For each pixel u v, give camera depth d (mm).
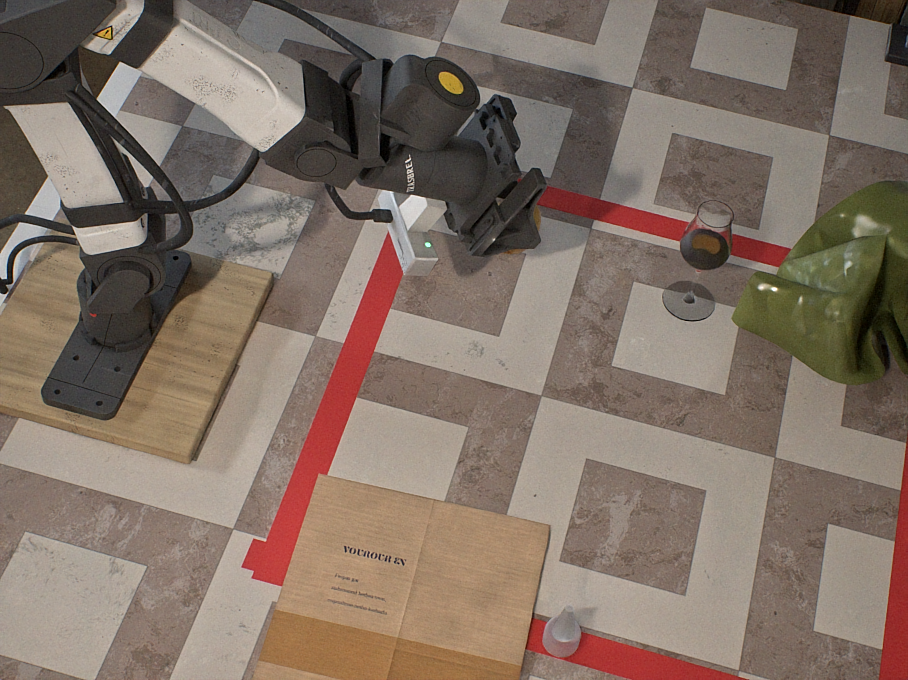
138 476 1320
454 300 1469
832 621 1283
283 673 1212
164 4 1092
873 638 1276
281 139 1181
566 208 1554
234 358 1389
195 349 1389
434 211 1319
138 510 1300
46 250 1448
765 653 1260
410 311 1456
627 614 1273
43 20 1047
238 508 1308
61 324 1395
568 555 1304
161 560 1272
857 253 1441
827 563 1318
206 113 1601
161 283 1302
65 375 1348
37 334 1386
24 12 1041
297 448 1350
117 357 1364
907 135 1660
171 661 1216
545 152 1602
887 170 1624
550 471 1355
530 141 1611
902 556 1328
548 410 1396
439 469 1348
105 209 1224
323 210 1528
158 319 1394
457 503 1327
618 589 1287
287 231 1507
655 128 1637
